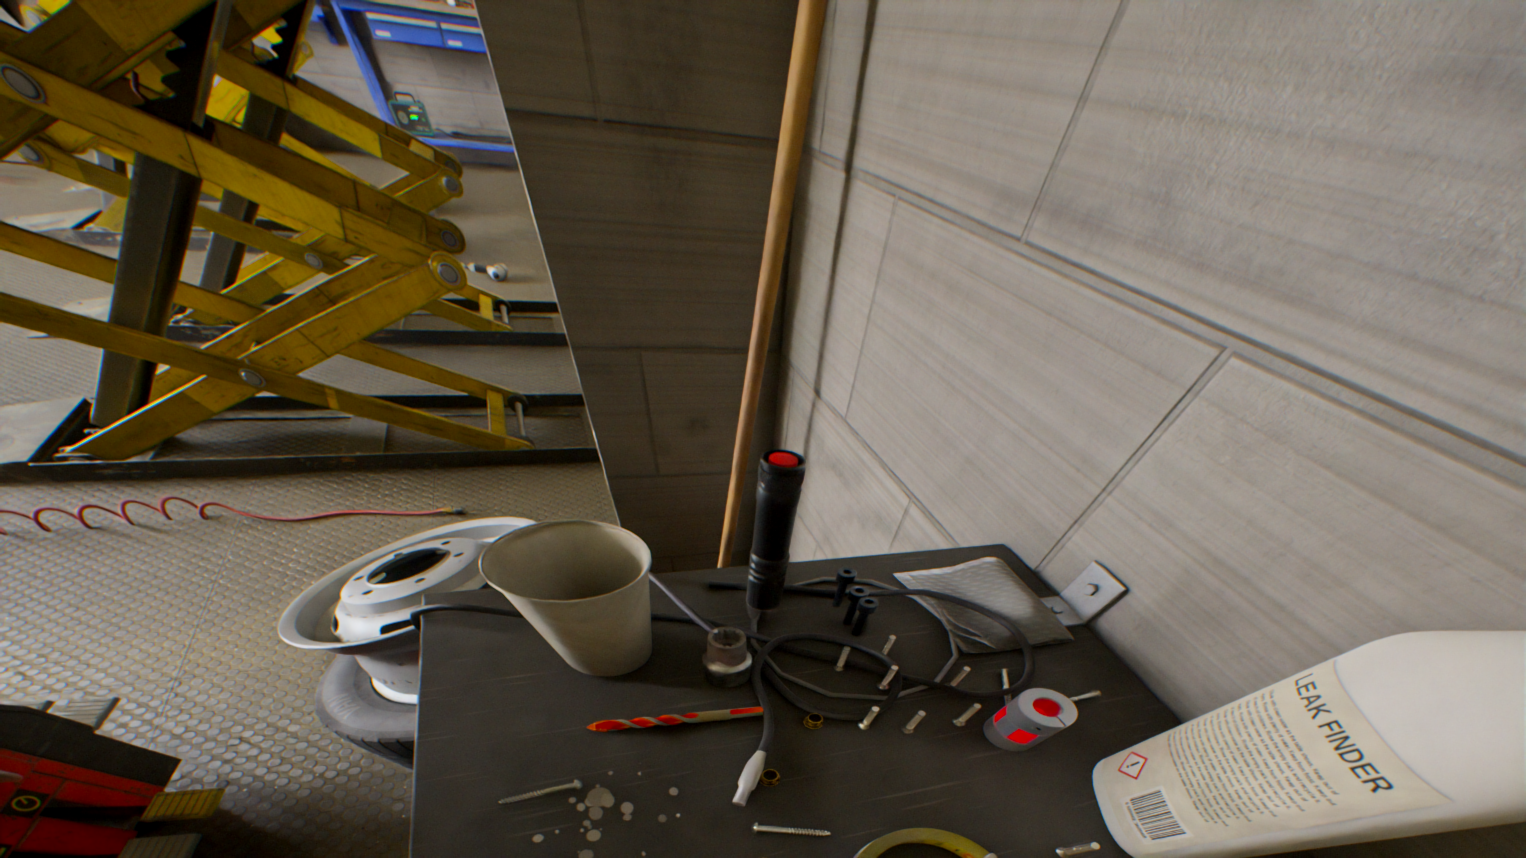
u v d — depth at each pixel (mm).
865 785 272
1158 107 247
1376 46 183
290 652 1112
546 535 251
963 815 266
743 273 652
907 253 441
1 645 1053
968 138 352
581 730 275
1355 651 171
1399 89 181
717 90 504
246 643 1116
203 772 931
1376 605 224
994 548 419
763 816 255
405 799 937
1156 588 315
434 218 1315
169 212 1079
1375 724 157
